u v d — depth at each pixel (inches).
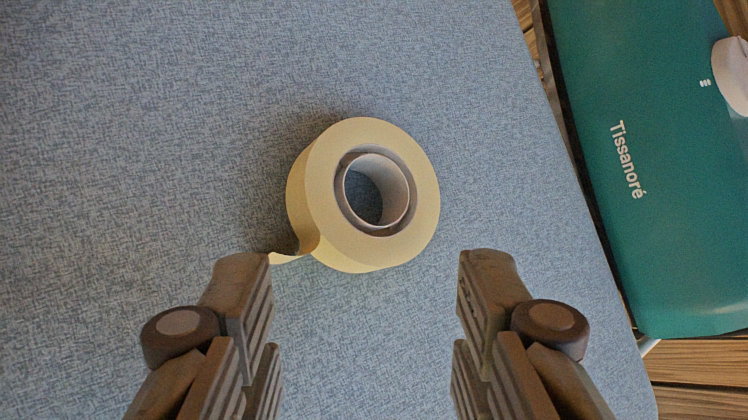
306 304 6.87
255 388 4.74
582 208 10.10
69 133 5.91
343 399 6.83
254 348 4.39
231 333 4.04
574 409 3.07
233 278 4.45
